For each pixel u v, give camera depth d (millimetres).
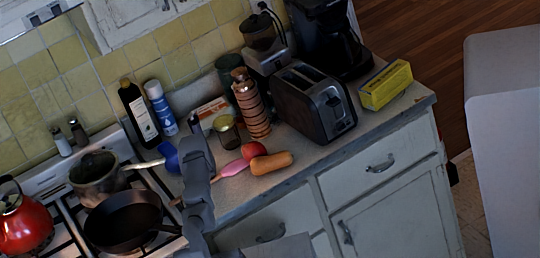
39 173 3043
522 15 4868
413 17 5171
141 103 3072
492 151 3056
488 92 2929
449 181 3341
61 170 3073
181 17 3128
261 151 2877
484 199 3185
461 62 4683
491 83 2963
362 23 5279
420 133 3020
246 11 3232
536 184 3111
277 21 3306
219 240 2821
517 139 3010
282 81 2917
